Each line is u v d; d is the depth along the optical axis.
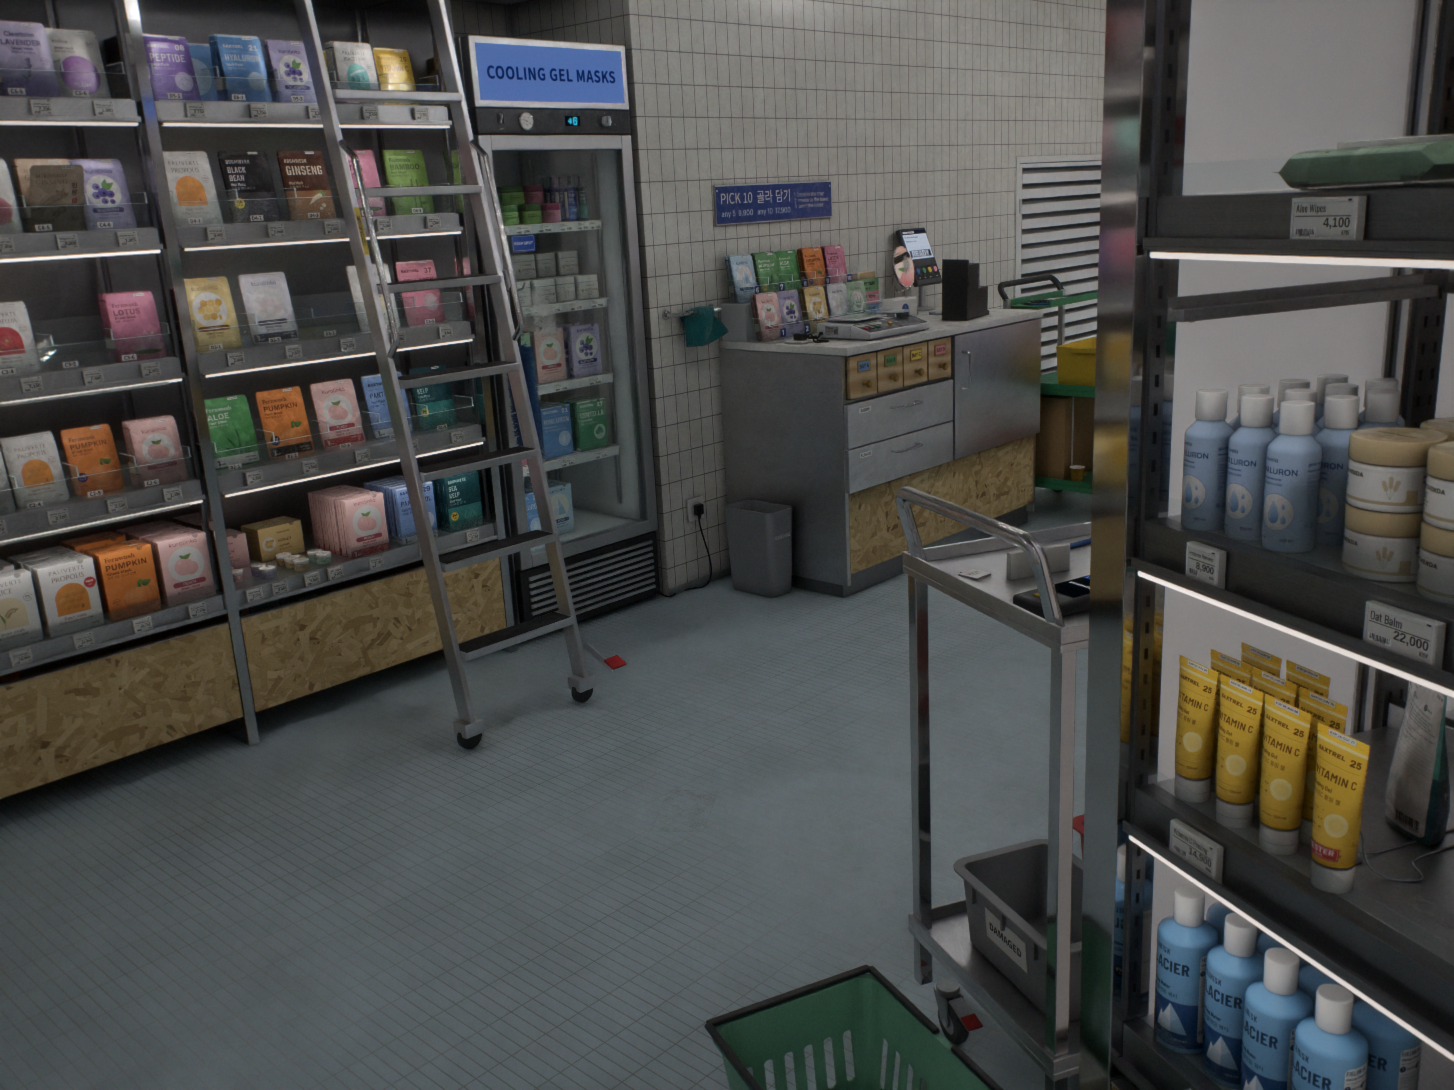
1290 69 1.319
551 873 2.789
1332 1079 1.243
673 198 4.415
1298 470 1.183
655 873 2.766
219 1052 2.252
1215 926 1.463
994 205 5.900
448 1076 2.157
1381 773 1.435
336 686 3.961
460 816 3.072
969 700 3.605
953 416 4.848
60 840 3.061
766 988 2.348
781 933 2.519
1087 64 6.326
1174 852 1.362
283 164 3.499
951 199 5.641
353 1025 2.305
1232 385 1.387
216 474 3.406
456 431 3.906
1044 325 6.392
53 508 3.096
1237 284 1.358
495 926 2.596
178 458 3.330
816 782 3.153
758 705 3.645
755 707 3.632
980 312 5.030
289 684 3.609
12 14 3.255
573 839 2.932
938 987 2.168
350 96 3.216
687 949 2.482
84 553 3.328
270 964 2.507
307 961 2.510
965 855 2.776
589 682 3.700
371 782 3.281
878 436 4.499
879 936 2.492
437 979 2.428
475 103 3.779
